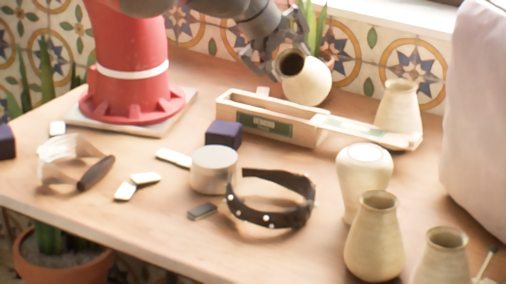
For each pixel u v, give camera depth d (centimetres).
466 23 156.0
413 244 155.2
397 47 205.7
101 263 236.7
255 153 181.3
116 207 161.6
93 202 162.8
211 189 165.8
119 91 187.8
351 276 146.4
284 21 173.6
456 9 208.0
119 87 187.7
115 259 265.0
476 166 156.3
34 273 232.3
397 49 205.8
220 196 166.4
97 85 191.1
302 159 179.9
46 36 255.2
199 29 230.0
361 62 210.9
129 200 163.9
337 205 165.3
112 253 241.2
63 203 162.1
